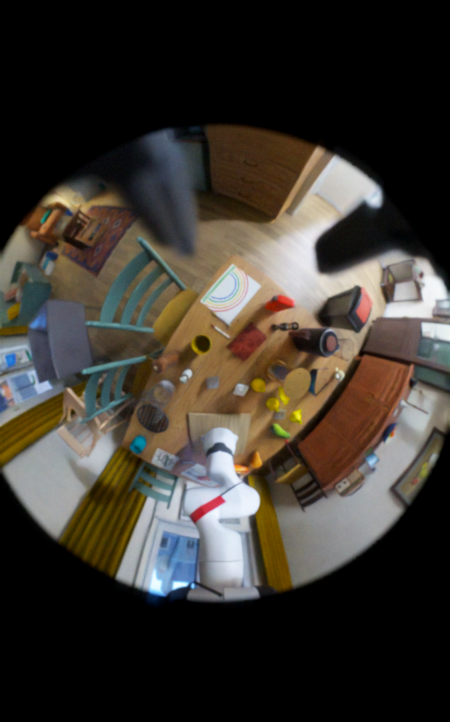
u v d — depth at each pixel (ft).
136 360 2.373
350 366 4.282
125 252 3.313
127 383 4.477
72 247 2.857
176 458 2.185
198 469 2.254
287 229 3.081
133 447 1.898
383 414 1.917
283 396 1.715
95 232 2.547
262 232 3.191
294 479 3.965
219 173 1.549
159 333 2.618
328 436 3.440
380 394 2.286
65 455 1.872
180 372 1.784
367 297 2.103
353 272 3.277
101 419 2.799
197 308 1.593
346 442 2.658
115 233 3.005
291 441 5.131
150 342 4.127
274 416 1.933
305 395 1.868
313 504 2.642
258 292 1.537
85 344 2.981
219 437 1.766
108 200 2.275
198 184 2.245
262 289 1.526
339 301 3.005
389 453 1.464
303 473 3.879
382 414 1.952
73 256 3.028
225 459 1.392
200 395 1.860
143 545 1.078
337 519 1.386
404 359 1.755
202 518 0.668
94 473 2.198
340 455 2.564
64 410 2.054
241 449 2.064
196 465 2.219
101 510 1.258
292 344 1.686
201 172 1.625
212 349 1.717
